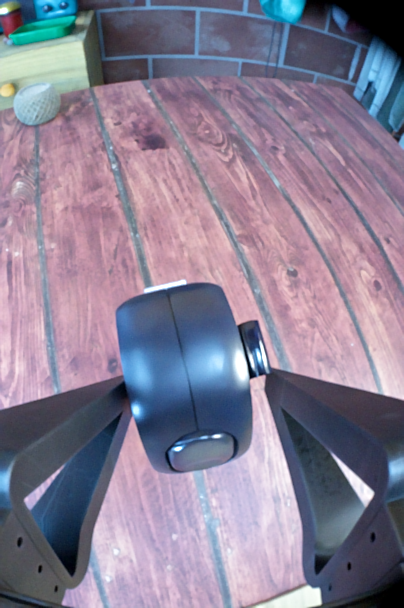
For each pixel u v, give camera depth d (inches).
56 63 21.35
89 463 3.57
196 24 28.73
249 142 17.67
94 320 13.29
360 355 11.99
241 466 10.70
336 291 13.27
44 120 19.14
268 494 10.17
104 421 3.56
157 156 17.20
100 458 3.61
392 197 15.84
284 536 9.40
